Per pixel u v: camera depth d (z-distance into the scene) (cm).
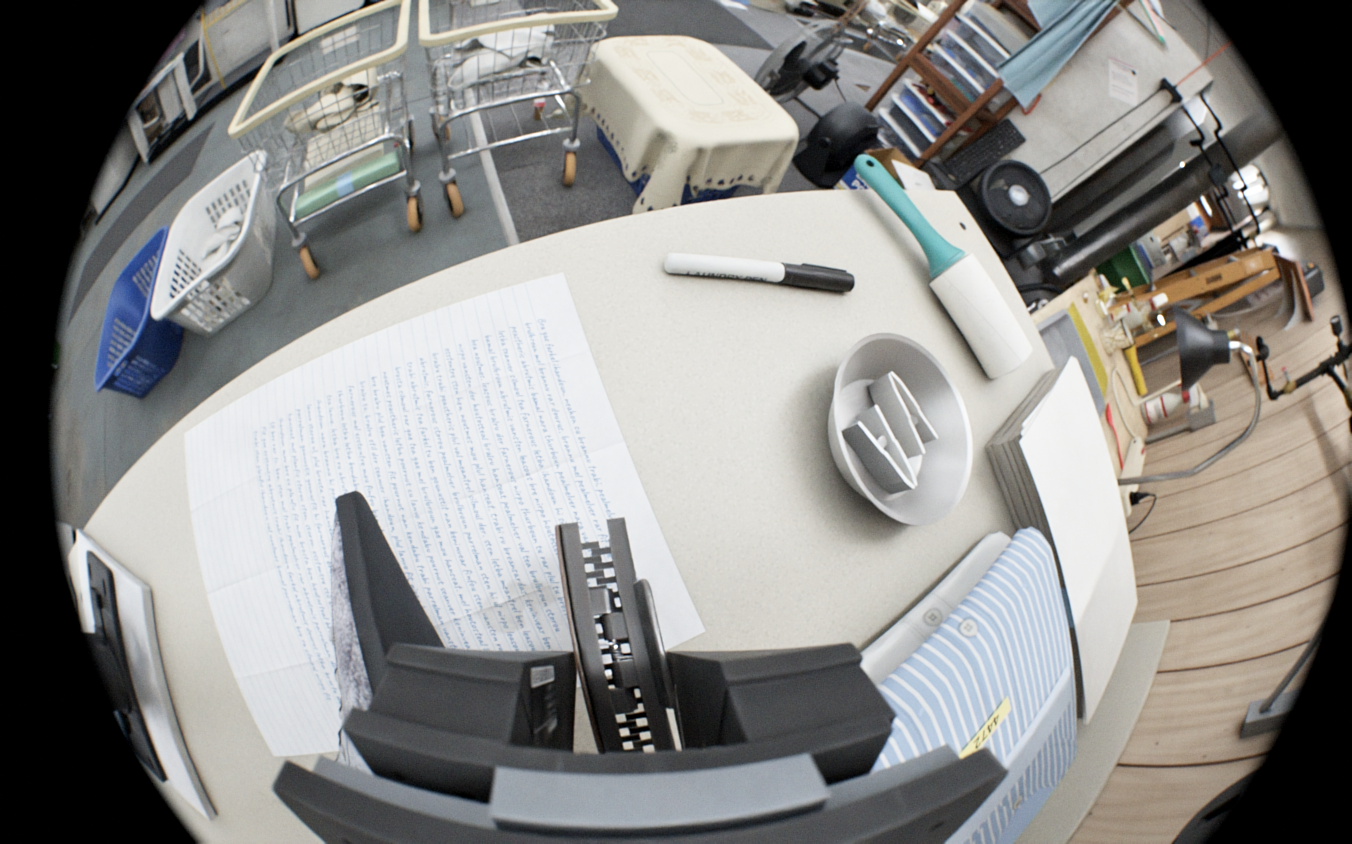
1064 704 19.7
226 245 64.1
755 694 6.1
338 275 95.2
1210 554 29.0
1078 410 32.4
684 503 22.7
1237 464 33.4
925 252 33.0
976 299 30.4
